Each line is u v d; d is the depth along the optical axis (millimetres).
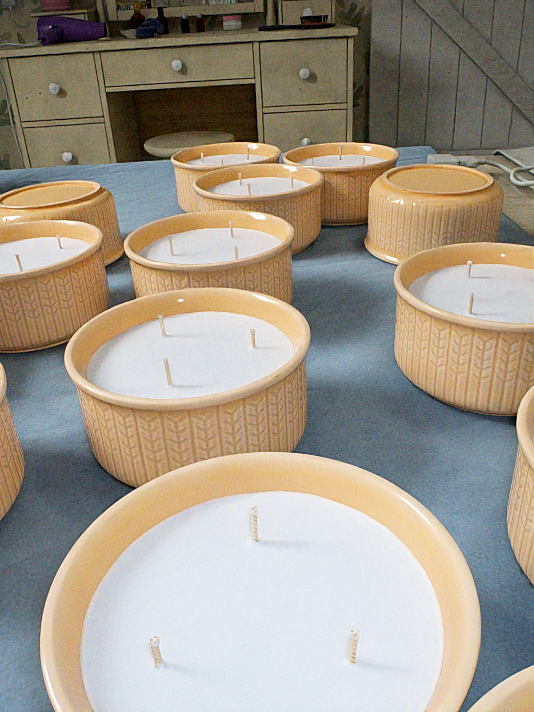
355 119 2438
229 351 375
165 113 2387
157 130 2417
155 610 217
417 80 2274
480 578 292
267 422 333
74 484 366
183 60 1894
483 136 2371
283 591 221
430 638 202
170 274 472
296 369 340
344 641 202
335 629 207
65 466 380
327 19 2102
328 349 490
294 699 186
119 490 359
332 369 464
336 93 1944
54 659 186
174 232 571
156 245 548
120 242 692
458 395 393
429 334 391
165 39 1852
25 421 425
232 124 2409
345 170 705
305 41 1872
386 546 237
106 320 395
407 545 235
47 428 416
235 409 317
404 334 417
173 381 349
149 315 416
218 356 371
